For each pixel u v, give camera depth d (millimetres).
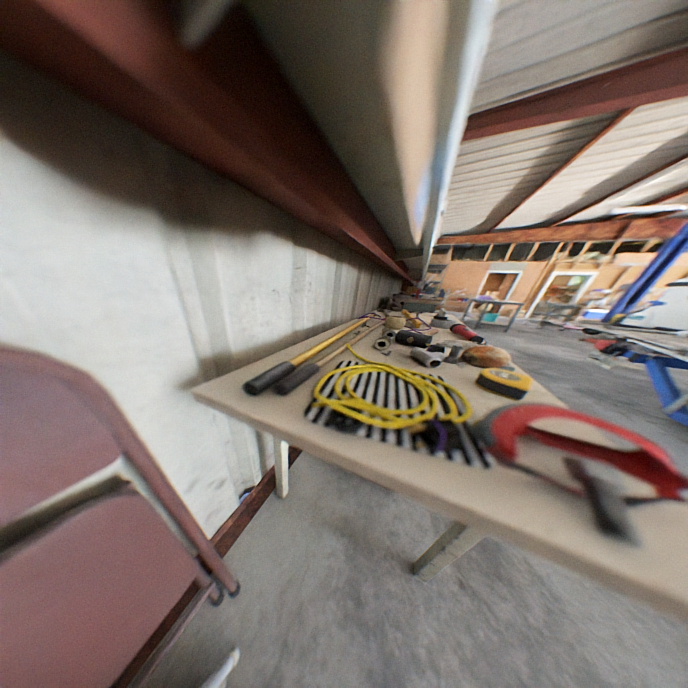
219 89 110
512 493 174
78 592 234
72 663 238
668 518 162
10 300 176
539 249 8488
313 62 138
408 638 438
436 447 201
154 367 299
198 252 321
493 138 2690
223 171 281
